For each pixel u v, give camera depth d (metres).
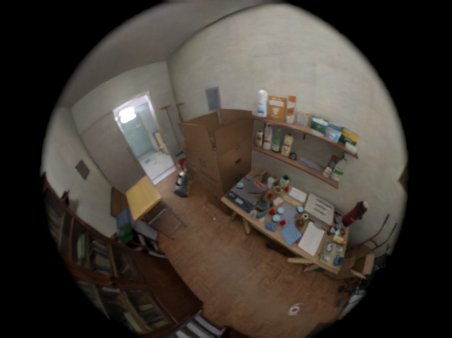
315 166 0.777
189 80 1.297
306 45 0.226
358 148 0.413
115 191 1.505
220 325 0.475
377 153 0.244
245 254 1.284
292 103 0.600
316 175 0.722
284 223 0.833
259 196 1.040
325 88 0.400
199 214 1.847
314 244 0.641
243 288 0.921
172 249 1.392
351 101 0.283
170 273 0.968
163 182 2.573
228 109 1.200
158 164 3.255
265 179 1.248
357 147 0.419
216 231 1.595
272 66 0.567
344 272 0.380
